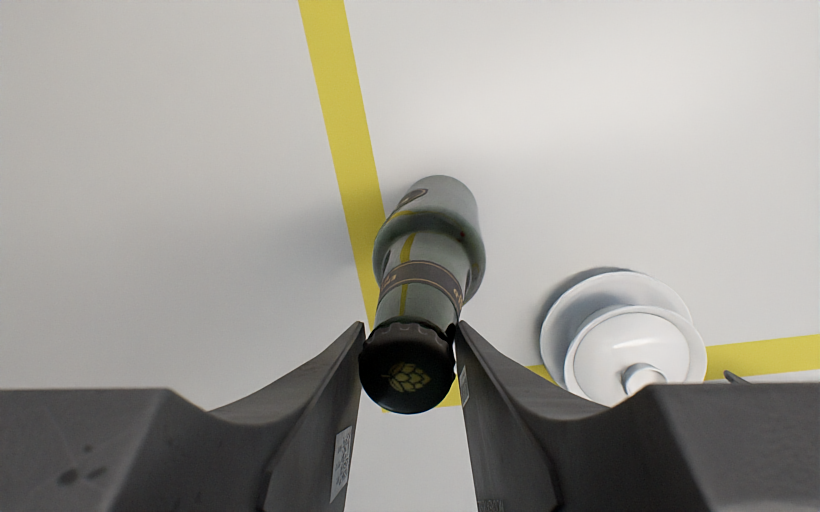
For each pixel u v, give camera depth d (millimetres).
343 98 324
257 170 346
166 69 330
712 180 318
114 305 395
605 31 296
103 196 365
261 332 390
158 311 393
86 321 403
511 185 332
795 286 335
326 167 341
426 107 321
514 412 77
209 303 386
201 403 419
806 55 289
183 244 371
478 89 314
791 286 335
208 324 392
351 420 123
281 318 384
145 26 322
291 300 377
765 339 349
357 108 325
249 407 74
